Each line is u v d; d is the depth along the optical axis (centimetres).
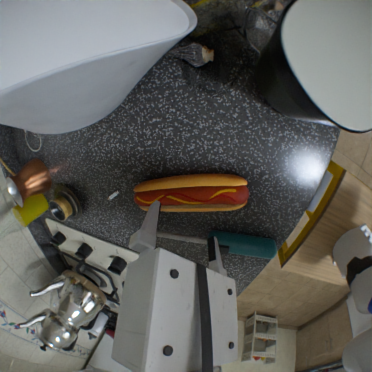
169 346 7.1
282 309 172.3
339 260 30.3
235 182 15.5
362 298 16.4
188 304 9.4
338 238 30.9
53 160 25.8
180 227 25.7
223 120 14.2
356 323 72.9
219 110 13.7
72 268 56.4
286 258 45.1
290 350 160.6
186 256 29.6
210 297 10.9
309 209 69.1
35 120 6.7
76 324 38.7
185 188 18.4
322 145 10.9
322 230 32.4
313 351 120.5
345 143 50.5
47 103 5.3
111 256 38.0
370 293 14.4
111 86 6.8
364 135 37.6
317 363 99.2
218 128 14.9
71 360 74.9
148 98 15.0
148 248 11.3
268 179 16.2
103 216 30.6
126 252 34.4
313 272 41.6
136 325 8.0
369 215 21.5
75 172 25.8
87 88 5.6
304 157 12.8
